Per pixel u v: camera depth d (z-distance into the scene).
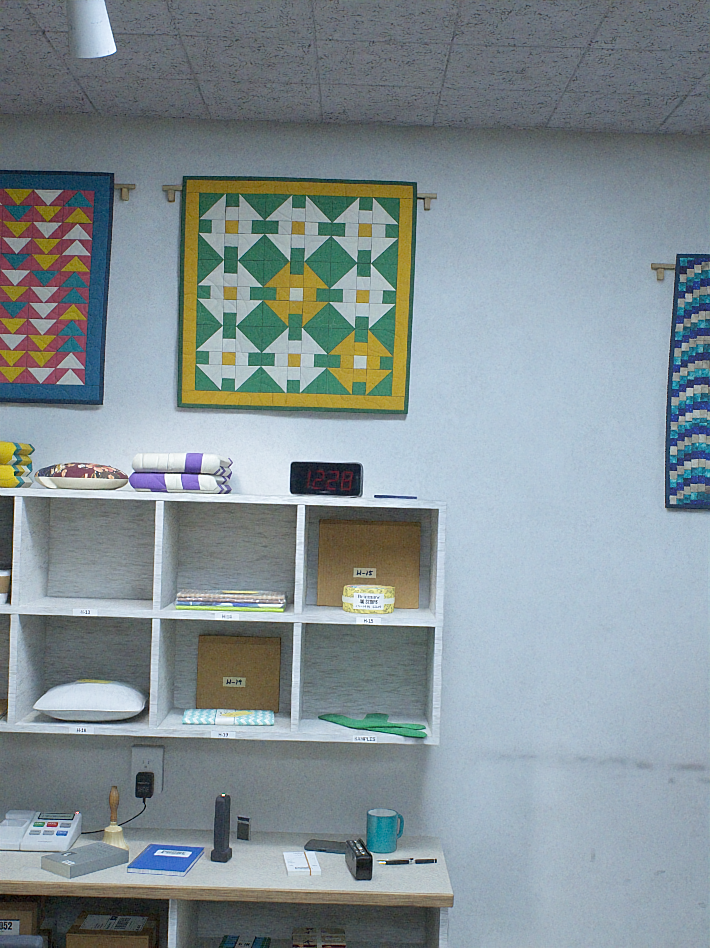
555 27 2.617
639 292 3.367
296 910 3.335
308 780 3.353
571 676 3.357
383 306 3.337
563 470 3.362
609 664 3.358
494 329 3.365
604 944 3.351
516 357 3.365
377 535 3.302
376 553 3.294
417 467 3.361
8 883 2.865
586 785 3.355
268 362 3.337
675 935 3.352
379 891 2.881
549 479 3.362
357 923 3.336
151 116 3.352
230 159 3.367
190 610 3.082
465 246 3.367
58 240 3.342
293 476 3.161
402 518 3.348
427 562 3.347
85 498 3.346
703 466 3.340
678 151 3.371
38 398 3.337
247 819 3.251
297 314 3.335
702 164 3.371
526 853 3.353
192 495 3.059
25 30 2.735
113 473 3.166
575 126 3.321
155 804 3.351
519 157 3.370
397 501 3.060
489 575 3.359
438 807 3.353
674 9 2.502
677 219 3.370
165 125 3.367
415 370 3.364
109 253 3.337
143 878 2.919
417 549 3.295
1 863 2.999
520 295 3.366
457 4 2.511
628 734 3.357
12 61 2.938
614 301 3.367
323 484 3.140
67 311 3.335
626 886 3.353
